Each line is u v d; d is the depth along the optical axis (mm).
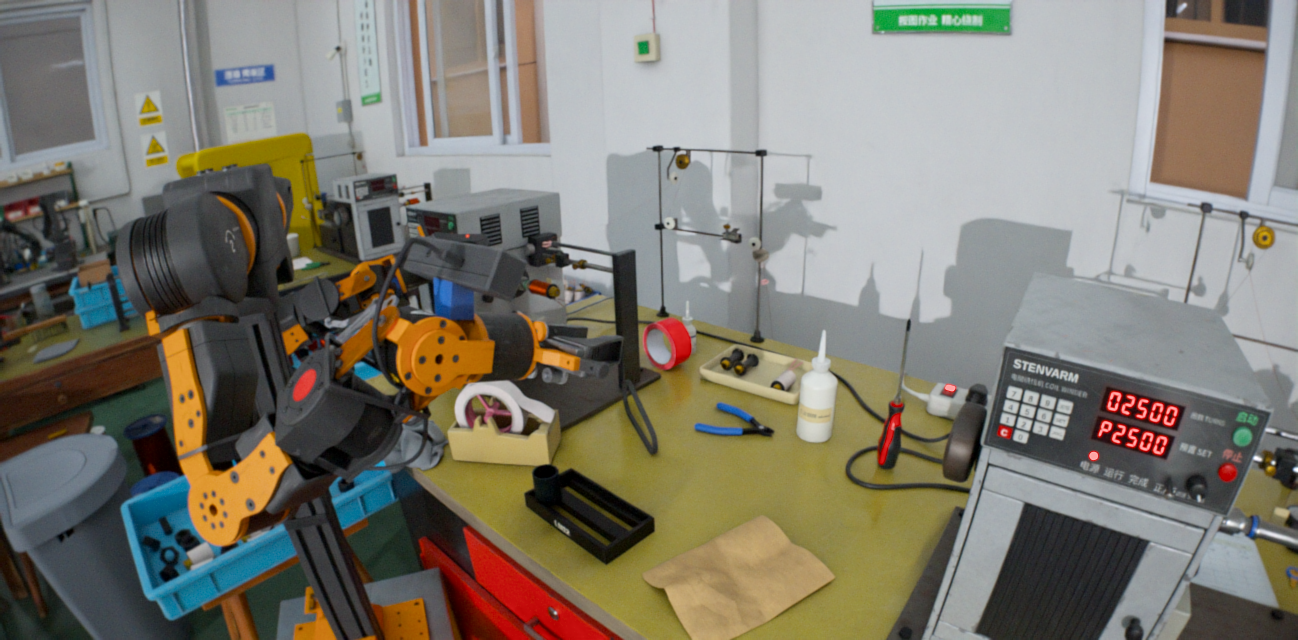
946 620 464
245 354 435
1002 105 1229
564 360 451
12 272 2554
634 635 555
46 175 2673
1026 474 391
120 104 3102
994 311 1392
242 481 374
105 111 3031
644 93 1752
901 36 1338
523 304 1114
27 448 1215
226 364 407
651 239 1914
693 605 566
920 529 662
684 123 1689
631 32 1710
